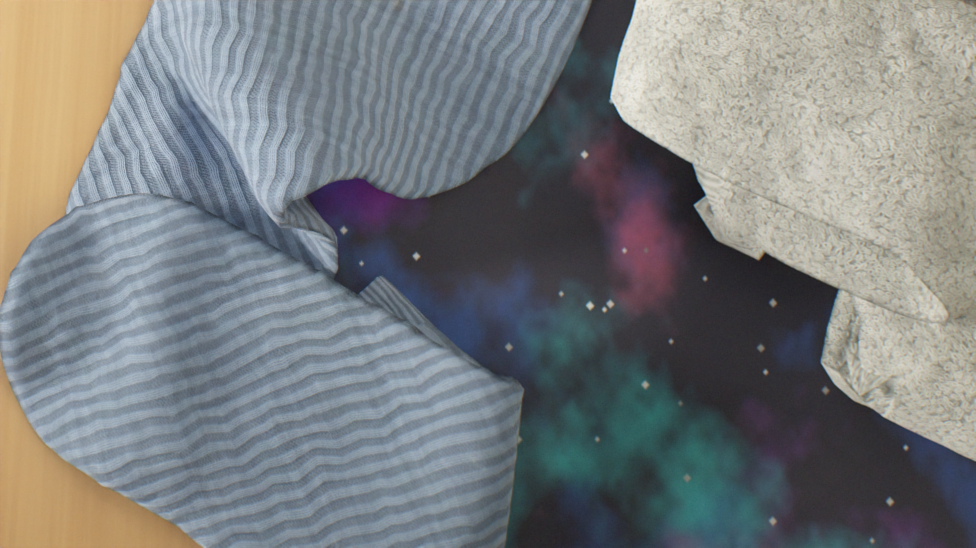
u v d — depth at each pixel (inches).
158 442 20.20
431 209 21.30
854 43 20.04
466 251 21.20
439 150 21.19
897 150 19.46
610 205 21.33
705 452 20.77
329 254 20.73
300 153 19.76
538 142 21.47
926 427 20.22
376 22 21.40
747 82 20.26
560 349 20.99
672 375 20.94
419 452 20.18
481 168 21.30
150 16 21.56
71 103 21.58
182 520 20.27
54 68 21.66
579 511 20.63
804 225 20.31
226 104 20.30
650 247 21.23
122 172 21.12
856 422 20.85
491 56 21.48
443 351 20.30
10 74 21.65
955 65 19.70
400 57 21.32
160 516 20.36
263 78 20.29
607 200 21.34
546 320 21.05
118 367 20.47
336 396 20.48
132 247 20.71
